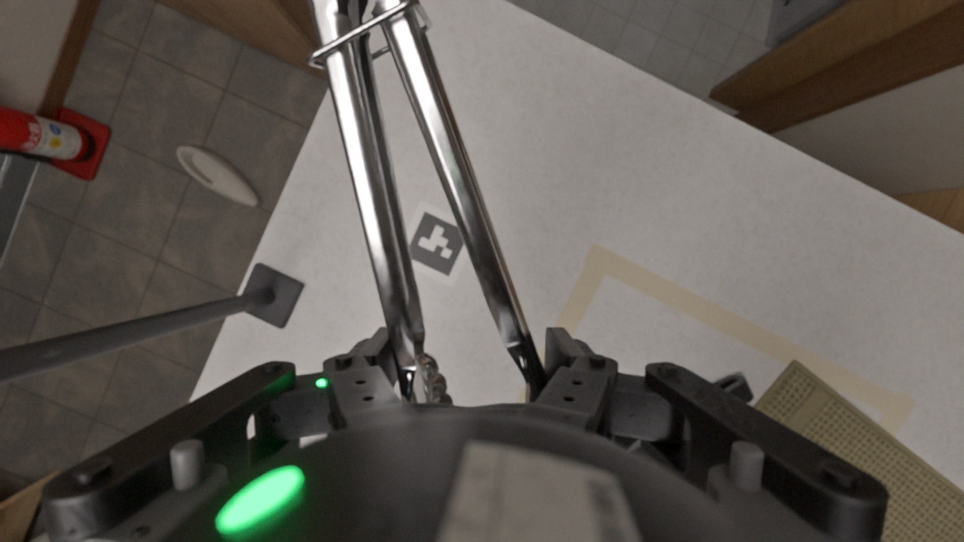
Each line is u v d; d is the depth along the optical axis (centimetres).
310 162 48.0
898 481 50.9
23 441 140.8
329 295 49.2
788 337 49.7
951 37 68.7
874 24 82.3
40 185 133.9
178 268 136.2
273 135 132.7
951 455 50.9
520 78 47.3
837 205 48.4
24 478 141.9
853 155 105.1
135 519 6.8
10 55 114.6
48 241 135.4
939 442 50.8
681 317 49.5
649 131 47.7
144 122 132.3
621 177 48.2
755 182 48.2
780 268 49.0
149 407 139.8
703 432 9.2
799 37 94.4
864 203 48.4
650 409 11.2
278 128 132.5
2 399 139.6
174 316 32.2
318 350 49.8
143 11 129.6
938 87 74.5
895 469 50.8
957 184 98.1
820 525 6.6
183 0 107.2
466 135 47.8
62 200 134.3
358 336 49.6
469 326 49.6
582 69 47.2
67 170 132.9
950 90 74.0
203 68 131.0
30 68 120.2
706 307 49.4
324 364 11.8
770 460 7.5
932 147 89.8
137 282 136.5
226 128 132.5
